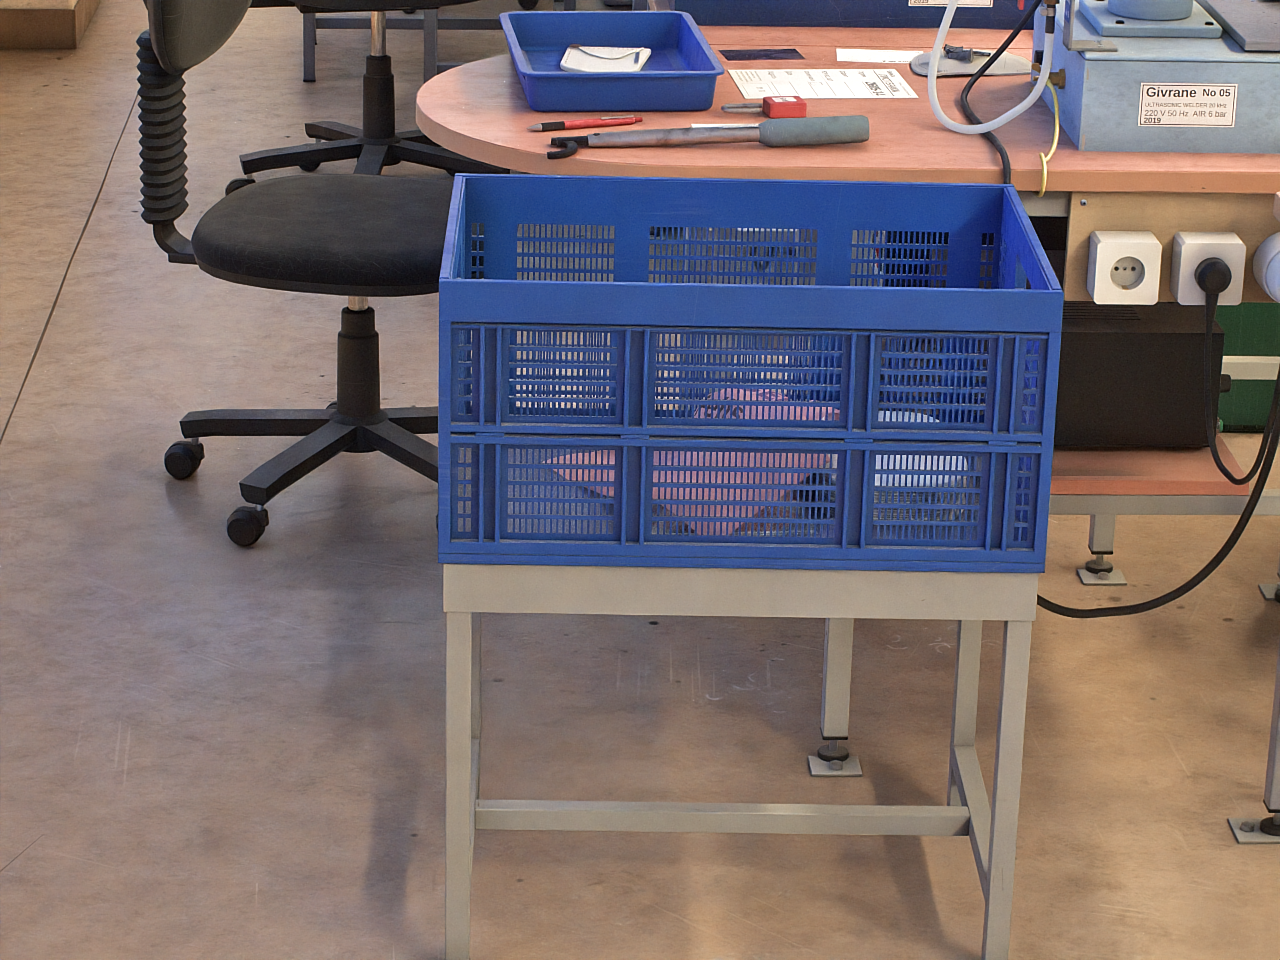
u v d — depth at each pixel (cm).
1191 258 365.6
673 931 350.7
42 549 449.6
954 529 333.7
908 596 327.0
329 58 730.2
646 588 326.2
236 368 524.8
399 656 418.1
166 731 395.1
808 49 416.3
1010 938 351.0
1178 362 385.9
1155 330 385.3
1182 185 364.7
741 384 319.3
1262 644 428.5
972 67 405.0
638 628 428.6
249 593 436.6
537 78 379.5
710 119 380.8
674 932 350.5
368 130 614.2
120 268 575.1
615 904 356.2
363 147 612.4
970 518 336.8
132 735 393.8
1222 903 359.7
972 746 372.6
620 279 355.0
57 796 377.7
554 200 351.9
